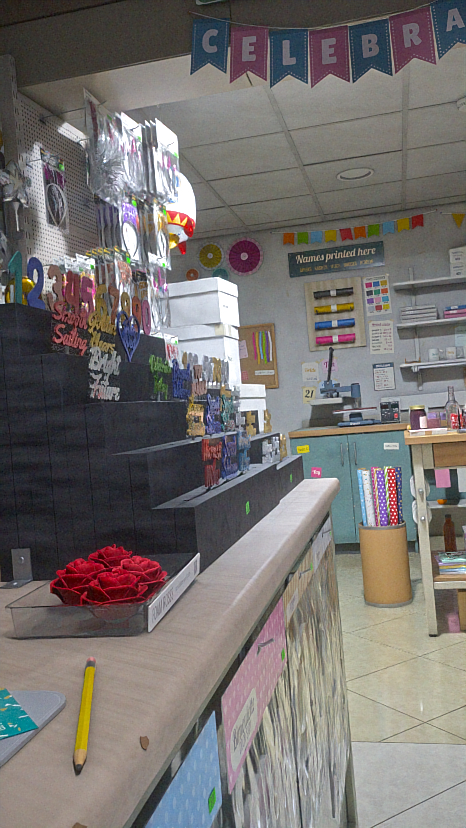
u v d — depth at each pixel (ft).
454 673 9.375
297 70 7.140
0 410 2.939
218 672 1.972
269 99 11.166
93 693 1.660
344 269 18.795
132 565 2.303
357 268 18.722
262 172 14.578
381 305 18.637
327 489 5.209
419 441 10.705
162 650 1.920
